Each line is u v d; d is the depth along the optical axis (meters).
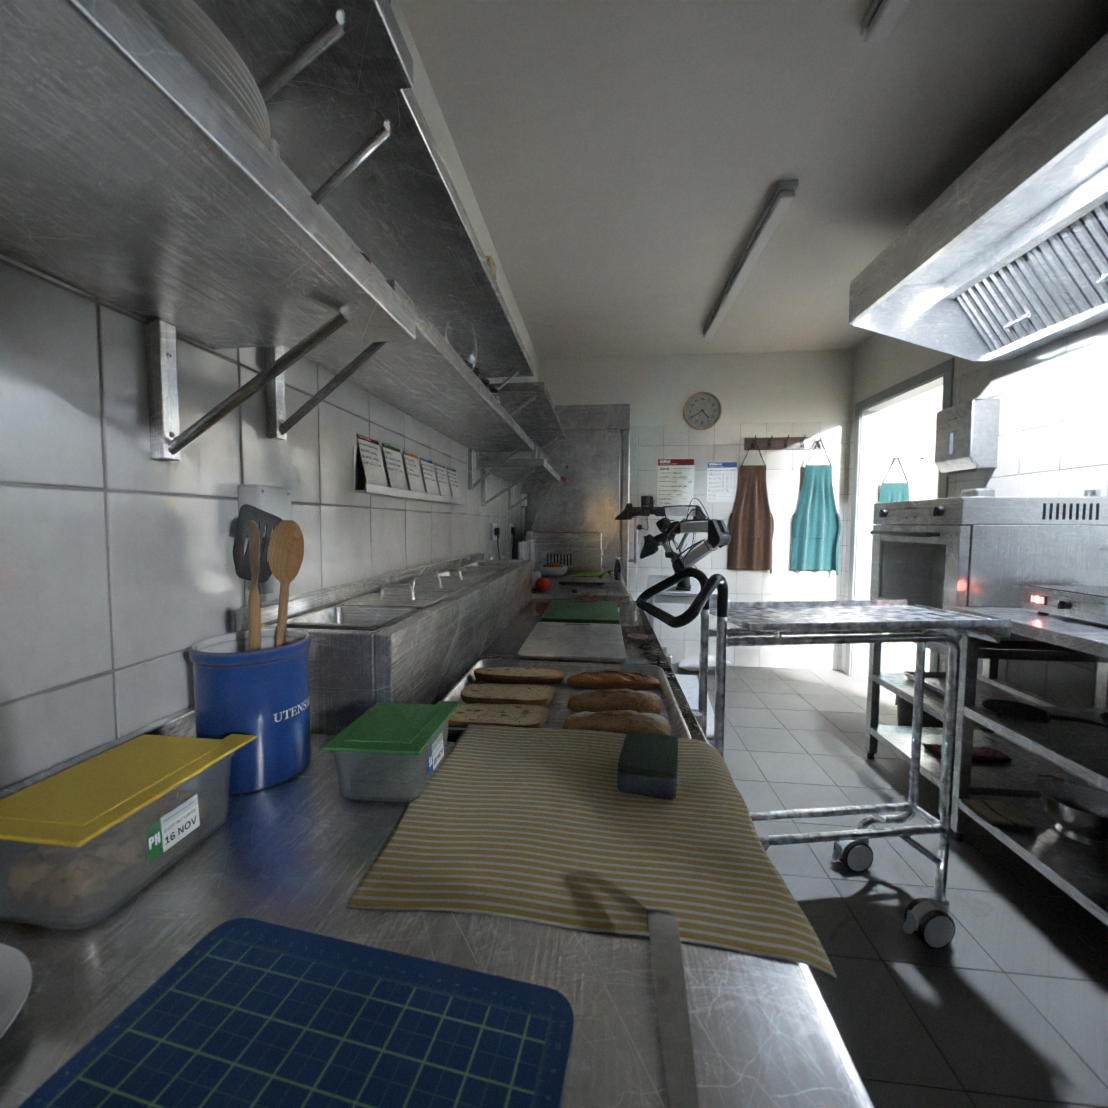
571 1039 0.279
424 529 1.474
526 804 0.513
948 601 1.847
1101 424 1.860
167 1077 0.256
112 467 0.532
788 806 1.999
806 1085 0.256
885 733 2.312
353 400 1.046
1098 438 1.871
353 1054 0.268
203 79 0.293
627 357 3.943
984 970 1.262
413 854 0.434
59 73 0.255
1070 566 1.750
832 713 2.985
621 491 3.215
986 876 1.600
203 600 0.656
